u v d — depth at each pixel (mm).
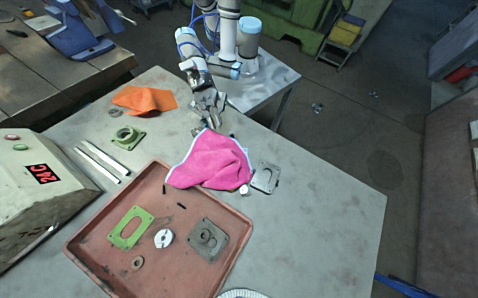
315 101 1803
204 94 458
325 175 501
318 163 519
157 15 2383
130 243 364
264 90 696
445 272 951
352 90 1964
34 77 517
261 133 556
